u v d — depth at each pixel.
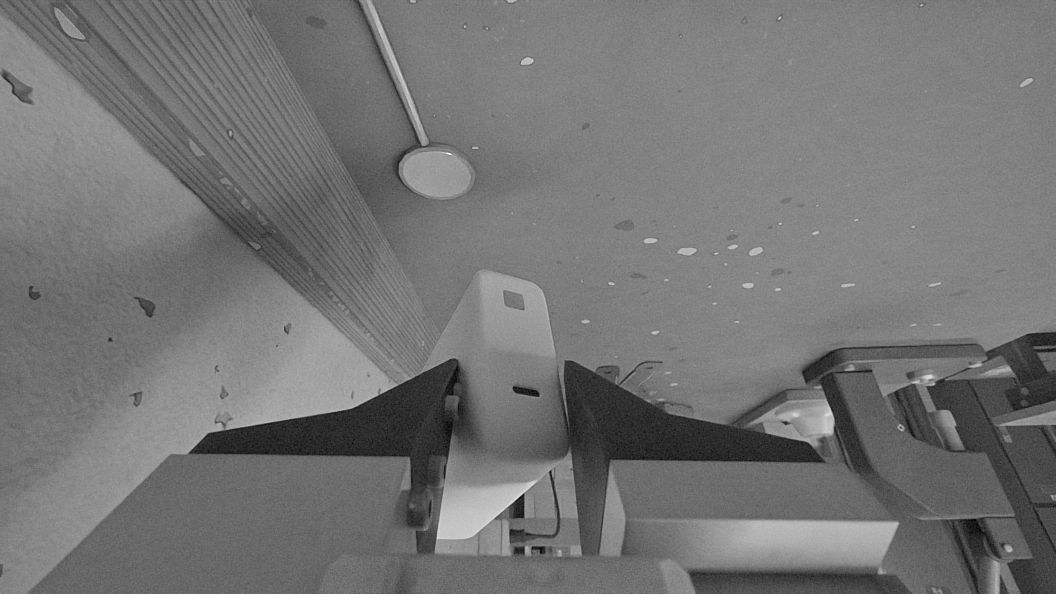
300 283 0.263
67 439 0.144
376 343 0.348
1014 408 1.699
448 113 0.267
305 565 0.053
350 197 0.309
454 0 0.211
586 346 0.597
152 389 0.175
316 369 0.299
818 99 0.260
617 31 0.224
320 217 0.266
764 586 0.062
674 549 0.062
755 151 0.295
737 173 0.313
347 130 0.278
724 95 0.258
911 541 3.536
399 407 0.092
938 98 0.260
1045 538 2.711
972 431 3.155
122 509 0.060
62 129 0.146
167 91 0.160
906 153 0.298
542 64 0.240
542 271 0.427
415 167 0.299
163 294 0.182
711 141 0.288
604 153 0.296
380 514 0.060
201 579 0.051
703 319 0.525
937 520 3.273
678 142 0.288
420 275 0.433
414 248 0.392
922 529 3.418
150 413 0.174
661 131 0.280
